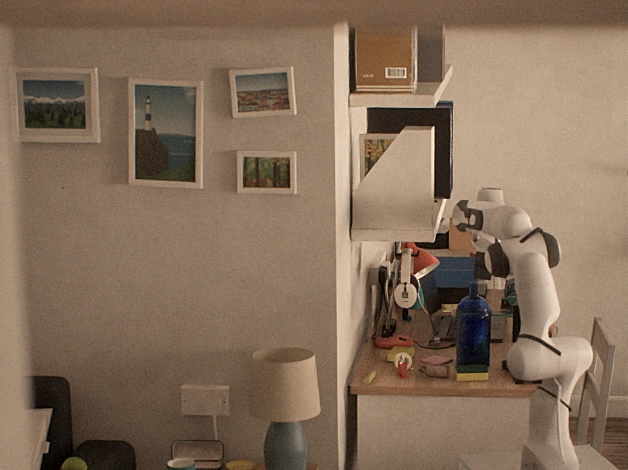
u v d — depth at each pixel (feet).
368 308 18.245
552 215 22.246
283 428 14.721
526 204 22.241
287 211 14.845
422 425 15.845
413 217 15.981
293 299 15.041
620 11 3.552
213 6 3.627
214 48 14.544
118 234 15.039
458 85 21.932
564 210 22.215
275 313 15.089
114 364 15.349
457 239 21.172
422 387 15.721
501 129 22.024
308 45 14.464
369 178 15.942
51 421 14.752
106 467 14.485
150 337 15.253
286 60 14.514
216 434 15.289
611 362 15.843
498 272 14.466
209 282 15.073
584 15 3.561
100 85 14.716
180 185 14.801
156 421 15.450
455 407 15.772
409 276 16.182
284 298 15.047
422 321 18.422
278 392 14.454
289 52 14.494
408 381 15.923
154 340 15.256
